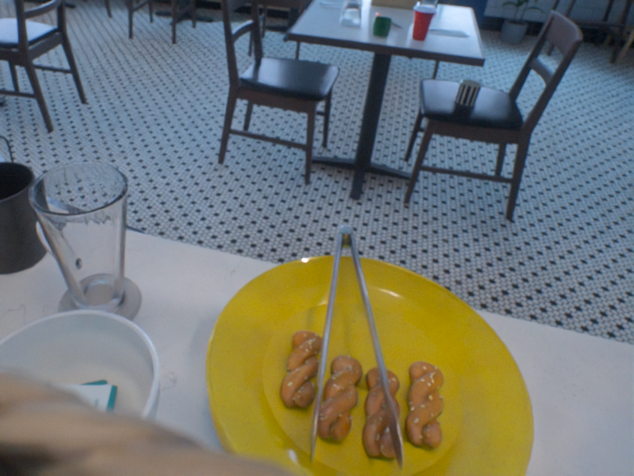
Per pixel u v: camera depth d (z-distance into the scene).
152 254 0.593
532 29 4.525
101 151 2.549
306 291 0.514
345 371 0.432
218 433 0.384
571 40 1.894
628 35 3.990
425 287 0.516
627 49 4.365
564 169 2.624
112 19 4.359
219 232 2.069
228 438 0.372
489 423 0.404
